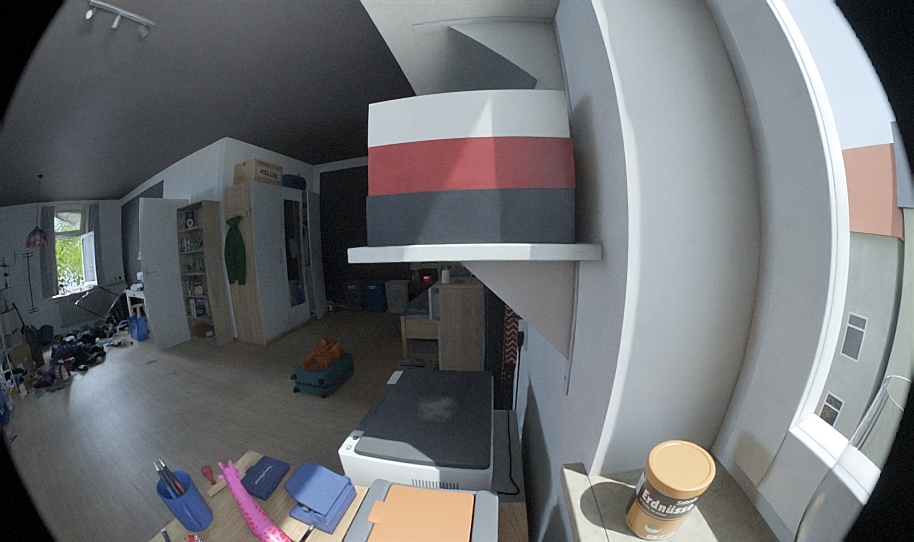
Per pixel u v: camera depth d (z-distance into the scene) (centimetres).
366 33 145.6
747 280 20.3
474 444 52.1
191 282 270.7
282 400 187.3
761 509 9.8
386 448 50.8
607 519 19.4
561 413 42.9
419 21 34.1
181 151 255.9
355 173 465.6
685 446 18.4
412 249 31.4
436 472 47.1
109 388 126.3
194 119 193.7
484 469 46.2
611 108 22.0
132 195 318.2
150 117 147.9
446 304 173.4
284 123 273.0
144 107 127.6
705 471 14.3
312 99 231.1
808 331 10.7
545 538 37.7
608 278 27.2
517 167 30.8
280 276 326.5
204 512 25.1
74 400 79.3
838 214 7.1
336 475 40.7
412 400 69.9
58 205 159.2
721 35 15.0
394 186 33.0
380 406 67.1
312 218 381.0
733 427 19.0
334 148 396.0
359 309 464.4
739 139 18.0
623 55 19.2
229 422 146.7
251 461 45.2
